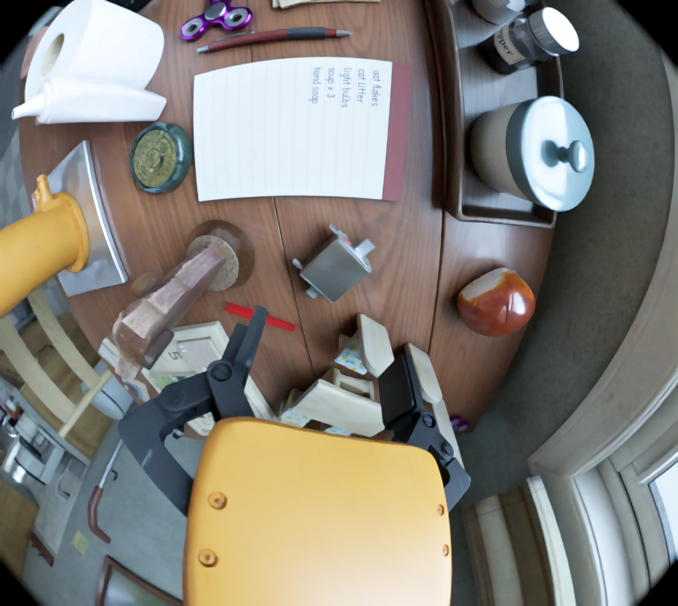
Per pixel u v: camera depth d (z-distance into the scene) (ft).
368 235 0.723
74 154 0.432
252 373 1.096
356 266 0.682
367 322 0.856
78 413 1.221
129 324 0.297
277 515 0.167
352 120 0.510
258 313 0.382
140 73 0.322
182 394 0.252
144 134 0.457
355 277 0.701
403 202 0.660
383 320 0.906
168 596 0.958
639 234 0.371
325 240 0.735
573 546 0.401
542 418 1.008
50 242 0.462
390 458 0.268
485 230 0.691
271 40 0.366
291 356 1.021
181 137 0.493
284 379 1.111
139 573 1.109
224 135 0.520
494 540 0.621
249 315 0.868
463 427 1.381
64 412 1.089
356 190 0.623
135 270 0.782
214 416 0.301
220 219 0.689
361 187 0.617
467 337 0.952
